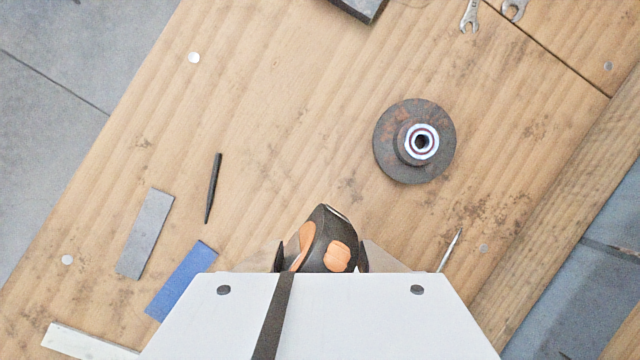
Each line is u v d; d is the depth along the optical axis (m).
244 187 0.524
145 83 0.496
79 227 0.510
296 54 0.509
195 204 0.520
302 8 0.503
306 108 0.519
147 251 0.516
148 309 0.525
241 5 0.496
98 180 0.505
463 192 0.554
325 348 0.107
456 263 0.566
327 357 0.103
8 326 0.517
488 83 0.538
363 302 0.131
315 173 0.531
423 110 0.503
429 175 0.514
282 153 0.523
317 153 0.528
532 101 0.547
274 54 0.507
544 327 0.460
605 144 0.512
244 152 0.518
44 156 1.339
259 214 0.530
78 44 1.307
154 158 0.508
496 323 0.501
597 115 0.559
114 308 0.527
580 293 0.443
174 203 0.518
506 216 0.565
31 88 1.310
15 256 1.370
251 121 0.514
